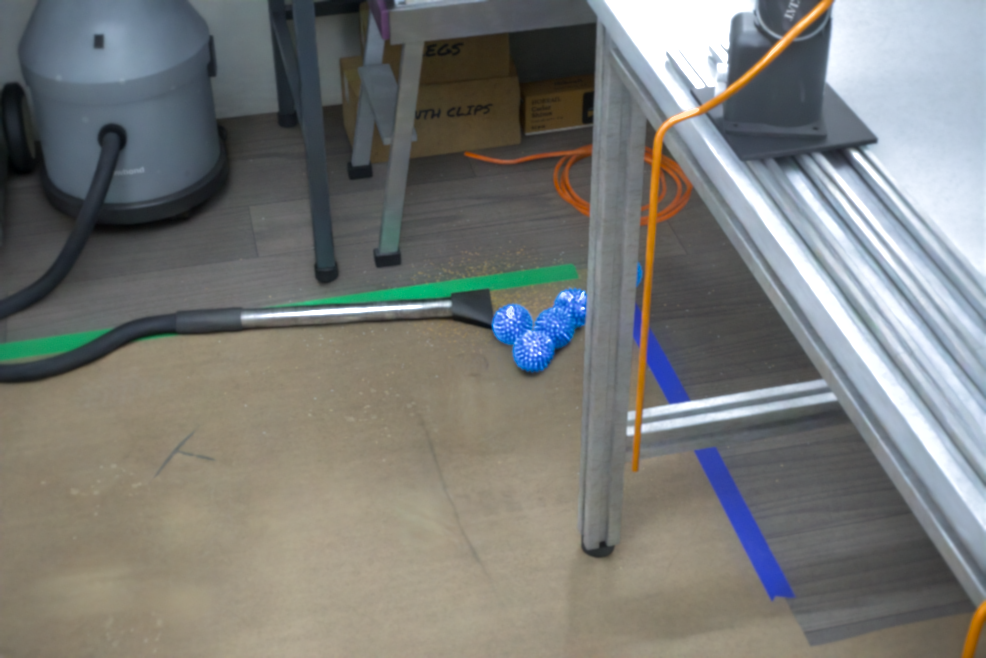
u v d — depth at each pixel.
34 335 2.546
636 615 2.024
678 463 2.270
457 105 2.962
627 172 1.737
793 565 2.097
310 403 2.393
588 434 1.986
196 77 2.683
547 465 2.269
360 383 2.432
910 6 1.573
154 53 2.585
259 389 2.422
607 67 1.648
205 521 2.178
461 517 2.180
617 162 1.720
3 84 2.996
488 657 1.968
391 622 2.019
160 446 2.312
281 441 2.319
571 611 2.031
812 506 2.192
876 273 1.173
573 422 2.349
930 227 1.193
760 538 2.138
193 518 2.183
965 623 2.000
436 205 2.867
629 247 1.797
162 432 2.339
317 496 2.219
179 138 2.696
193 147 2.733
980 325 1.113
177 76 2.622
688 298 2.614
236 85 3.115
